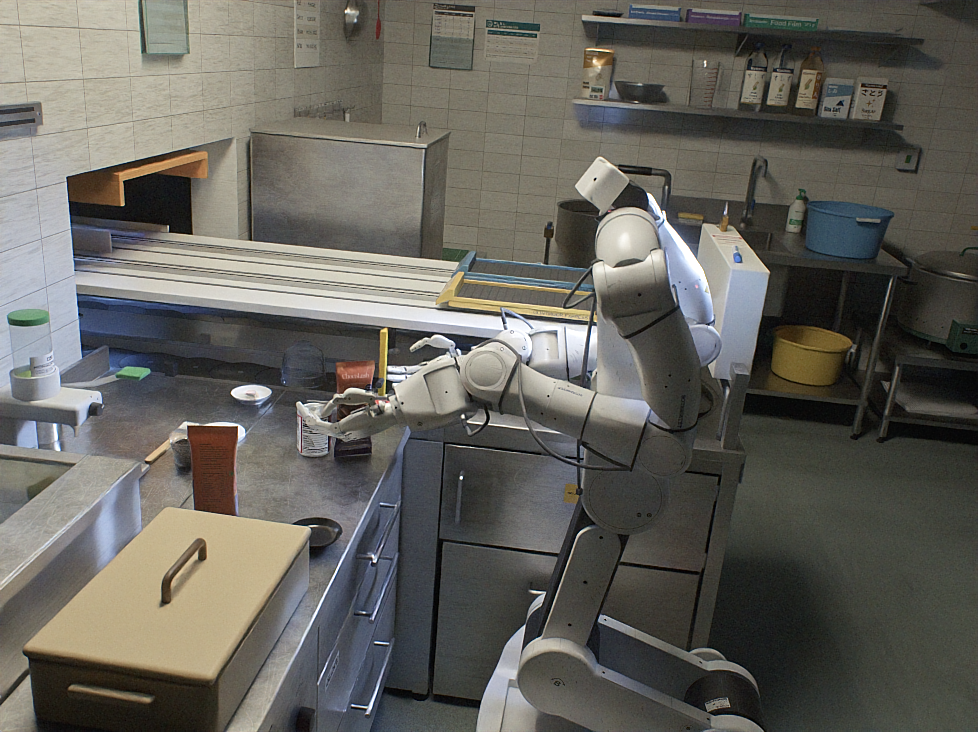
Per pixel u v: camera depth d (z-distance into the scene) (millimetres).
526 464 2063
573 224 4158
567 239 4204
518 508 2103
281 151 2759
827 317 4711
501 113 4556
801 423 4335
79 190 2076
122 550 1211
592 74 4328
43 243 1789
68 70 1812
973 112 4306
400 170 2736
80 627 1054
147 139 2167
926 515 3529
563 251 4280
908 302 4249
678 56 4370
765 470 3802
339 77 3767
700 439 2044
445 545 2161
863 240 3924
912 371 4755
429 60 4493
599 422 1361
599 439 1370
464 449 2068
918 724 2395
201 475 1390
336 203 2794
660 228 1664
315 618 1270
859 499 3614
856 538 3312
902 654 2675
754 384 4224
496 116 4563
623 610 2164
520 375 1371
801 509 3493
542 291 2234
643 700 1671
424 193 2762
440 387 1396
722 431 2018
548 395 1380
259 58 2838
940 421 4119
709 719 1684
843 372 4492
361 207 2789
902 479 3824
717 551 2085
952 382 4659
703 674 1827
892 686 2532
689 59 4369
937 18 4191
